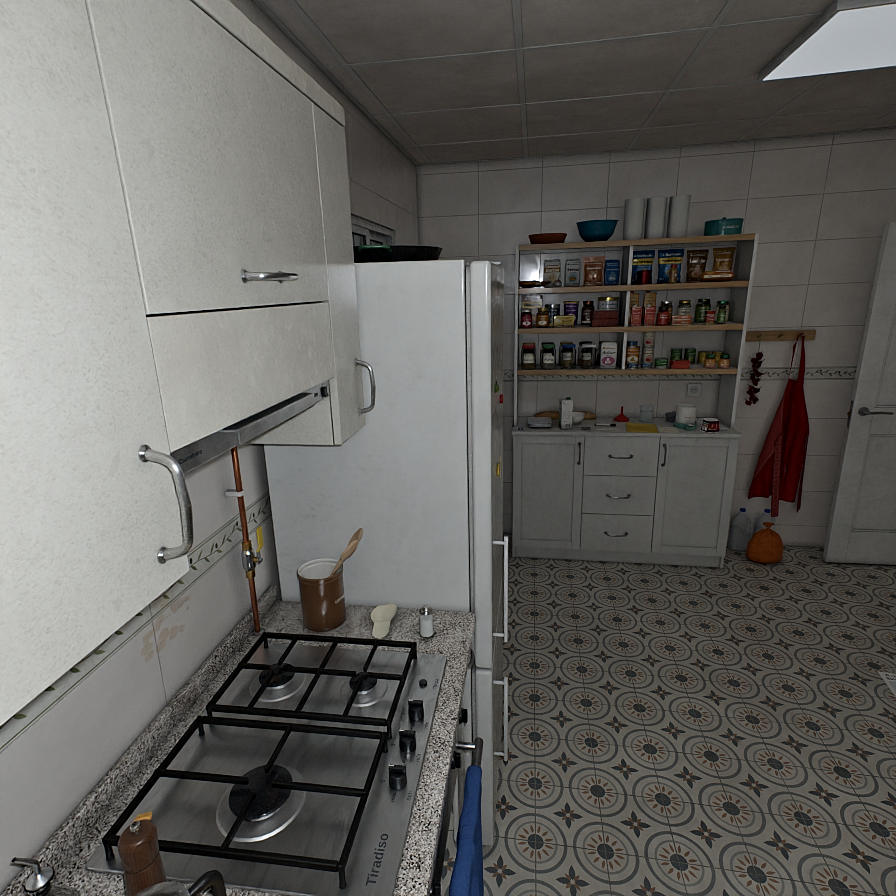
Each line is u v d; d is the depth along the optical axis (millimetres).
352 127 2381
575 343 3785
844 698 2534
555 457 3602
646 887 1776
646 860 1854
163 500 685
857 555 3657
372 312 1429
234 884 904
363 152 2534
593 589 3435
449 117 2637
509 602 3317
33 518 511
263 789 1032
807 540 3918
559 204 3566
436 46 1866
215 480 1392
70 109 548
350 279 1357
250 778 1057
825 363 3591
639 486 3563
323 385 1247
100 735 1048
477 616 1629
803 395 3638
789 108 2734
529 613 3203
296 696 1297
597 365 3700
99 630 591
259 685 1332
